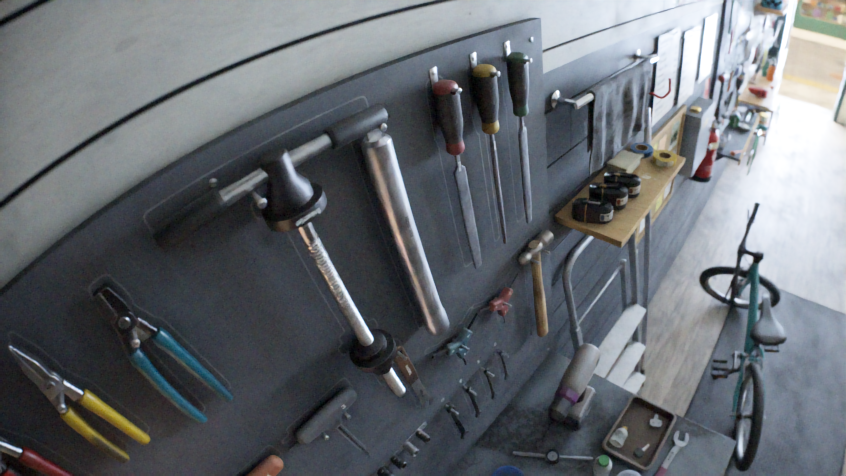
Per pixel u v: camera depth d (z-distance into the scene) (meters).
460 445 0.832
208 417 0.306
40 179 0.145
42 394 0.143
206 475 0.305
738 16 1.994
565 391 0.804
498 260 0.712
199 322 0.286
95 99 0.173
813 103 5.226
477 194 0.598
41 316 0.147
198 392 0.293
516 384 0.984
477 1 0.481
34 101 0.127
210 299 0.293
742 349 2.077
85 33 0.148
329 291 0.382
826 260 2.600
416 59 0.417
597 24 0.759
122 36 0.176
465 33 0.487
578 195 0.938
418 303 0.528
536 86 0.629
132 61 0.191
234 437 0.338
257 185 0.276
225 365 0.318
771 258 2.661
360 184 0.413
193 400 0.288
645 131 1.169
